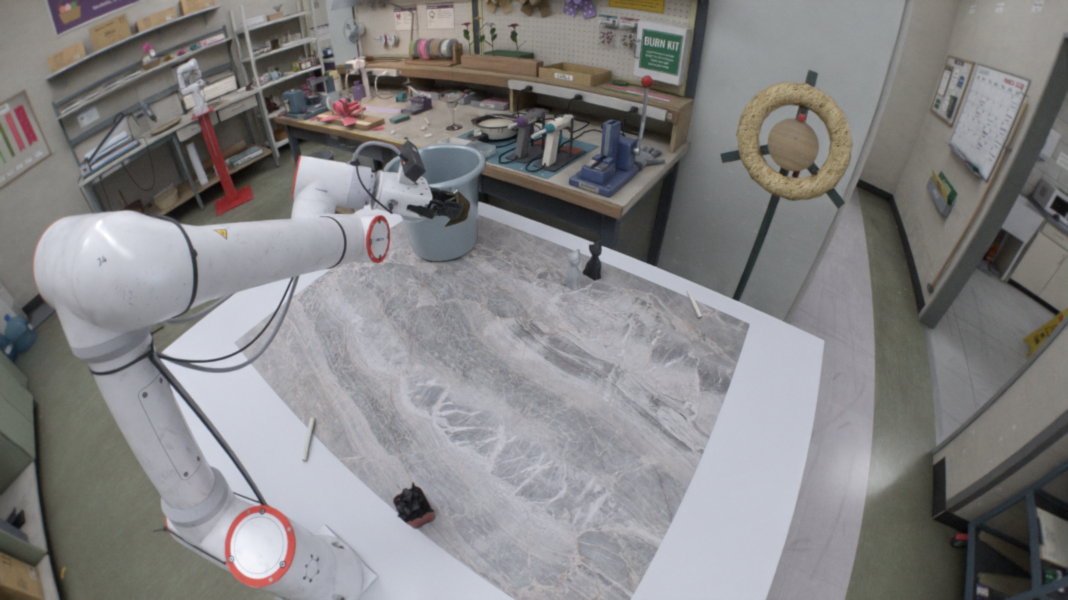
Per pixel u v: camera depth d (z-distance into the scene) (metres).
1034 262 2.170
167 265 0.254
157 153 2.881
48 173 1.870
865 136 1.179
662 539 0.625
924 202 2.497
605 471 0.726
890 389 1.727
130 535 1.053
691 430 0.786
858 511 1.280
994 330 2.031
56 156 1.891
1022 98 1.086
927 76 2.478
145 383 0.318
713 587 0.553
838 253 2.643
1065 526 0.573
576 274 1.059
